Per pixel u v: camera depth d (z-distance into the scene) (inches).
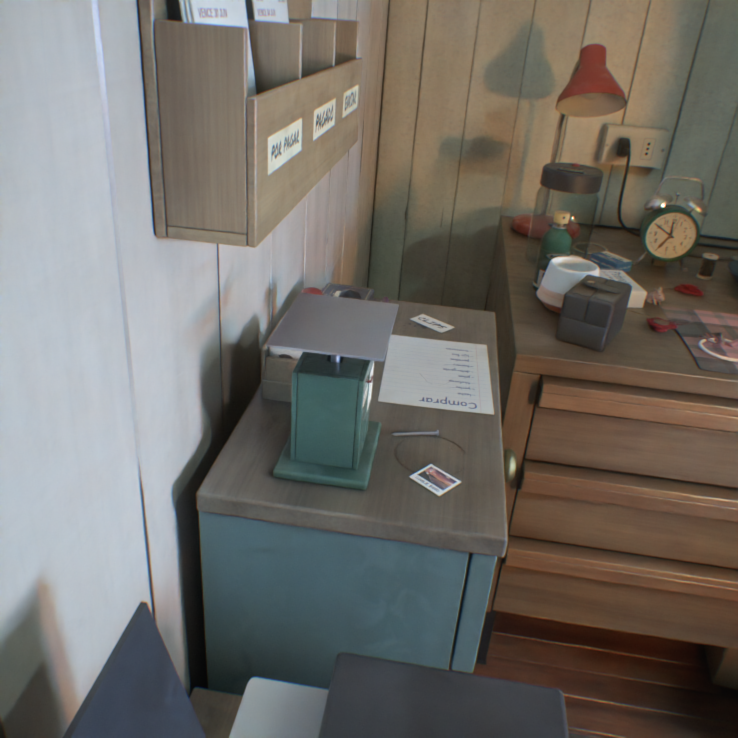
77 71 12.67
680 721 50.03
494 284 55.37
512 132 57.76
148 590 19.54
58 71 12.08
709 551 38.70
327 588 20.88
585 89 44.52
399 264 64.37
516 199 60.14
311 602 21.24
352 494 20.15
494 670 52.86
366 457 21.30
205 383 22.11
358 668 16.56
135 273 16.08
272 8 21.48
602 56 45.70
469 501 20.23
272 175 17.09
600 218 59.88
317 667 22.52
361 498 20.02
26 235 11.77
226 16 17.17
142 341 16.95
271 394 24.44
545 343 36.17
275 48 19.27
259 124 15.45
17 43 10.90
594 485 36.89
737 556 38.57
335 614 21.32
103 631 16.90
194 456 21.96
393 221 62.62
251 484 20.25
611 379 34.74
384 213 62.40
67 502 14.33
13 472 12.28
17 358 11.96
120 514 17.01
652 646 55.92
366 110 50.15
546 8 53.35
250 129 15.27
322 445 20.46
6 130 10.90
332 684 16.16
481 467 21.79
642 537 38.93
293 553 20.44
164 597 20.87
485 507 20.03
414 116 58.32
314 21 23.54
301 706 17.28
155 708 12.72
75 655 15.57
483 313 33.02
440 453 22.33
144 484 18.22
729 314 41.59
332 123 23.92
